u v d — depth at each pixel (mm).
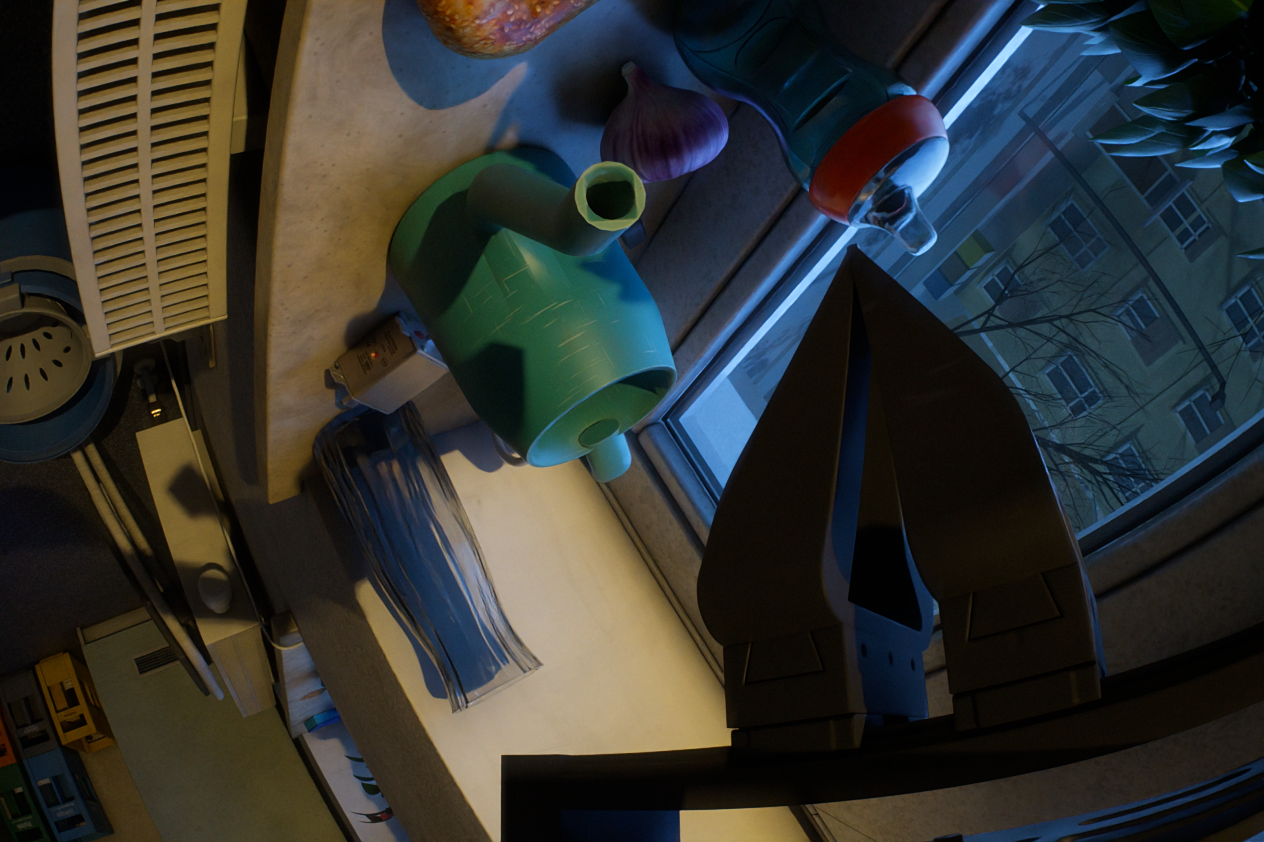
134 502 1482
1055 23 138
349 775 1683
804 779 89
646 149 320
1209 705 59
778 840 513
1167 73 127
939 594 84
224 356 703
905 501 88
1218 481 258
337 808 1816
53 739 1677
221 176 335
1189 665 64
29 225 610
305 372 396
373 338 400
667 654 566
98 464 1017
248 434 692
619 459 386
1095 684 69
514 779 120
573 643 538
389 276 368
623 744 511
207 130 305
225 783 1772
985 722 76
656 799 101
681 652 572
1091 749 67
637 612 575
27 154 640
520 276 305
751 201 417
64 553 1434
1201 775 248
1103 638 311
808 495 100
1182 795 78
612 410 382
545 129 336
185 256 370
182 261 368
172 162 307
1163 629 282
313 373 402
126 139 275
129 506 1481
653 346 319
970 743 77
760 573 96
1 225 580
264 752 1885
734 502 108
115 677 1761
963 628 82
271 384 385
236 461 853
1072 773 315
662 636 572
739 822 510
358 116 263
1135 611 294
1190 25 95
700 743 535
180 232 351
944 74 314
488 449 595
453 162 321
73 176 264
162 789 1658
